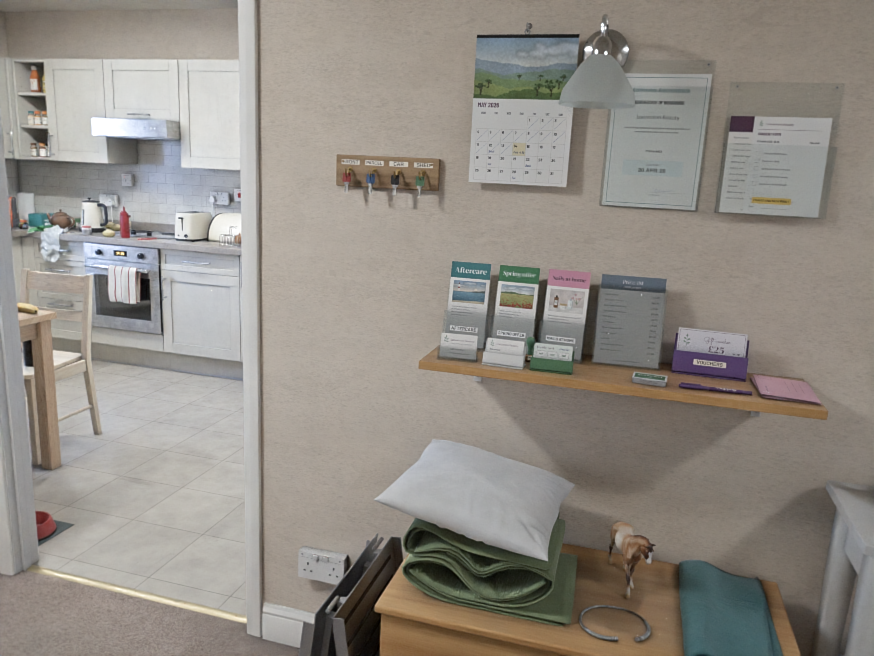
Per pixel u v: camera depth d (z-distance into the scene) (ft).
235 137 15.561
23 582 8.119
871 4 4.832
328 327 6.484
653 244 5.543
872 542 4.521
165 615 7.655
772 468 5.632
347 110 6.019
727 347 5.356
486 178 5.724
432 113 5.822
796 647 4.865
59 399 14.185
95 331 16.608
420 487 5.097
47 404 10.784
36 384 10.748
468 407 6.256
